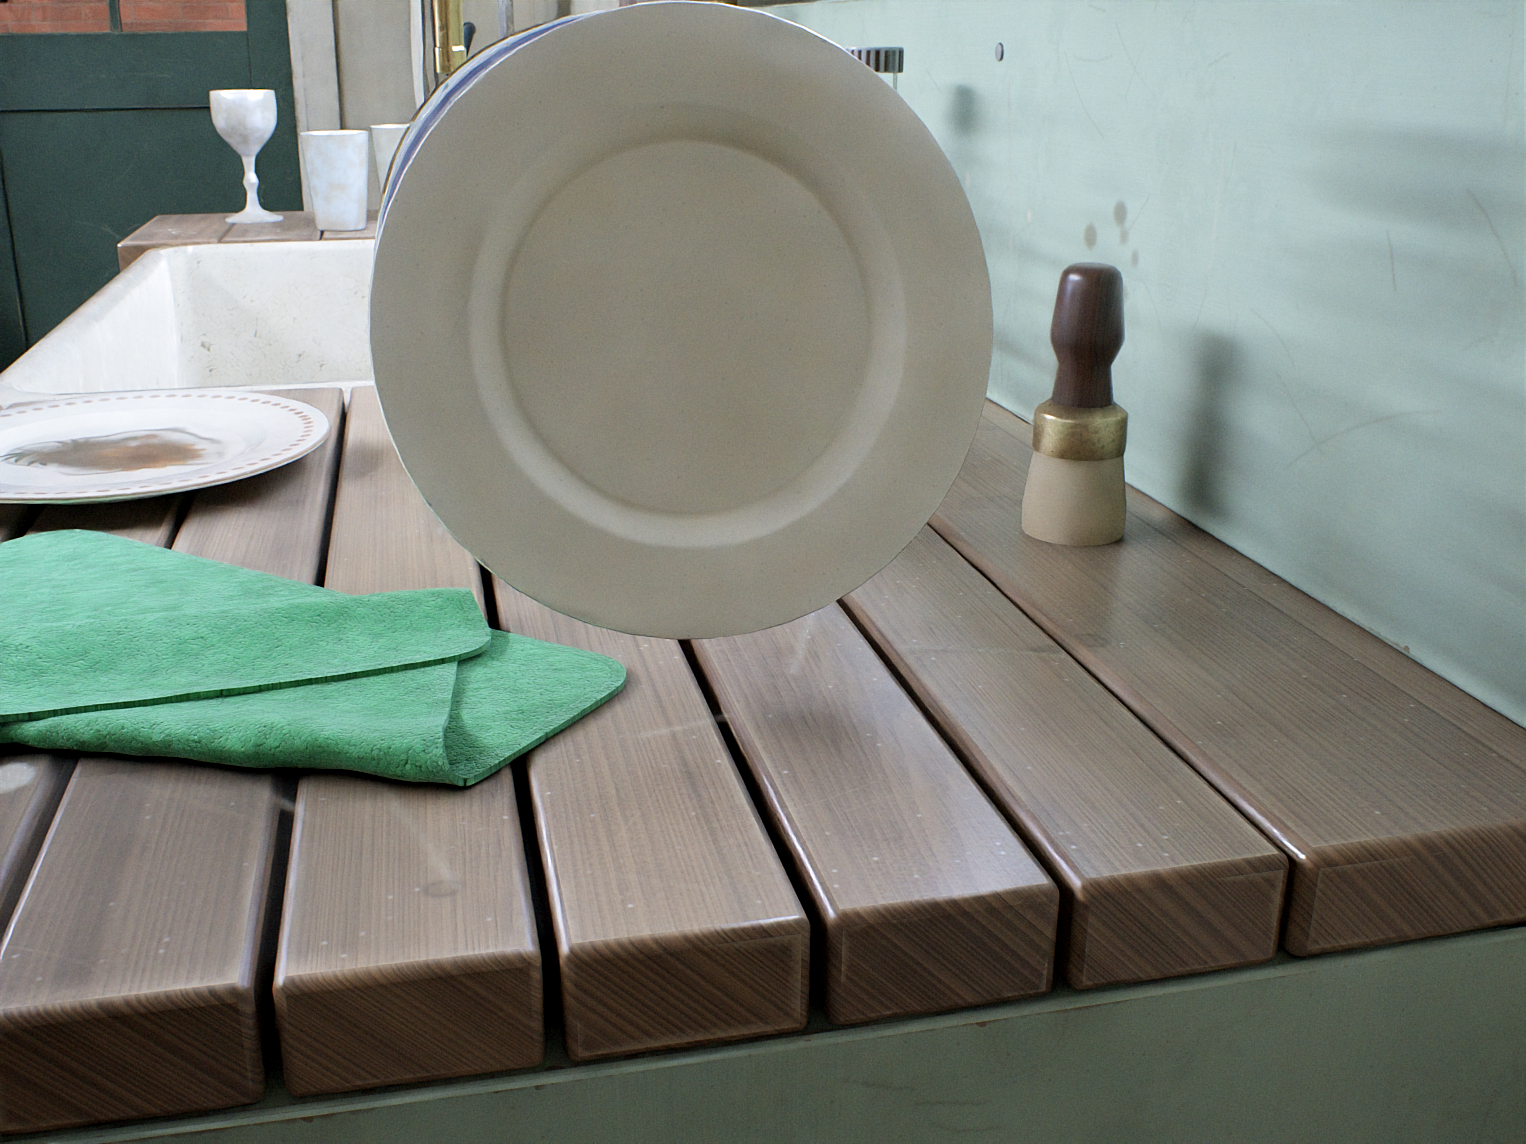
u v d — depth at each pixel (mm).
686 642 521
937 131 894
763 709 454
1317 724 446
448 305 432
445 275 430
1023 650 499
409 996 328
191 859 368
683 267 451
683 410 456
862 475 466
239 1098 326
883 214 457
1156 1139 393
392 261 425
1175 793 404
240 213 1665
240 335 1514
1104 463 596
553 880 362
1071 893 365
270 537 607
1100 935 366
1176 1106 390
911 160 455
